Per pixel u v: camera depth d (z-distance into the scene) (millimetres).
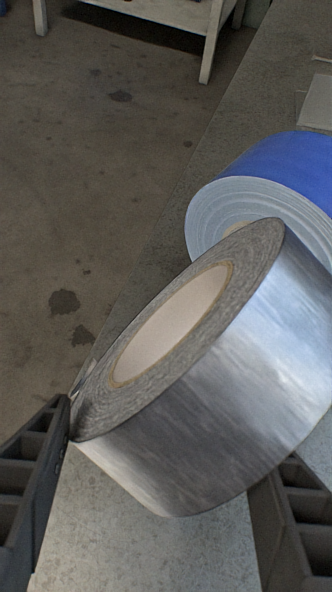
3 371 1305
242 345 130
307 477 139
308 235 289
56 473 145
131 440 137
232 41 2425
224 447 133
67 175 1762
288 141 312
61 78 2104
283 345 134
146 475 144
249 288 139
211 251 214
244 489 137
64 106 1993
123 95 2076
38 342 1364
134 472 146
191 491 141
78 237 1599
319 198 275
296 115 543
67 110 1980
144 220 1670
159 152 1884
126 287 390
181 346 146
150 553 283
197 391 129
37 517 123
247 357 130
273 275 137
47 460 133
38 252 1547
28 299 1443
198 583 276
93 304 1454
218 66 2279
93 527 288
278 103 558
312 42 648
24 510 114
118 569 276
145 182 1779
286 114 547
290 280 140
